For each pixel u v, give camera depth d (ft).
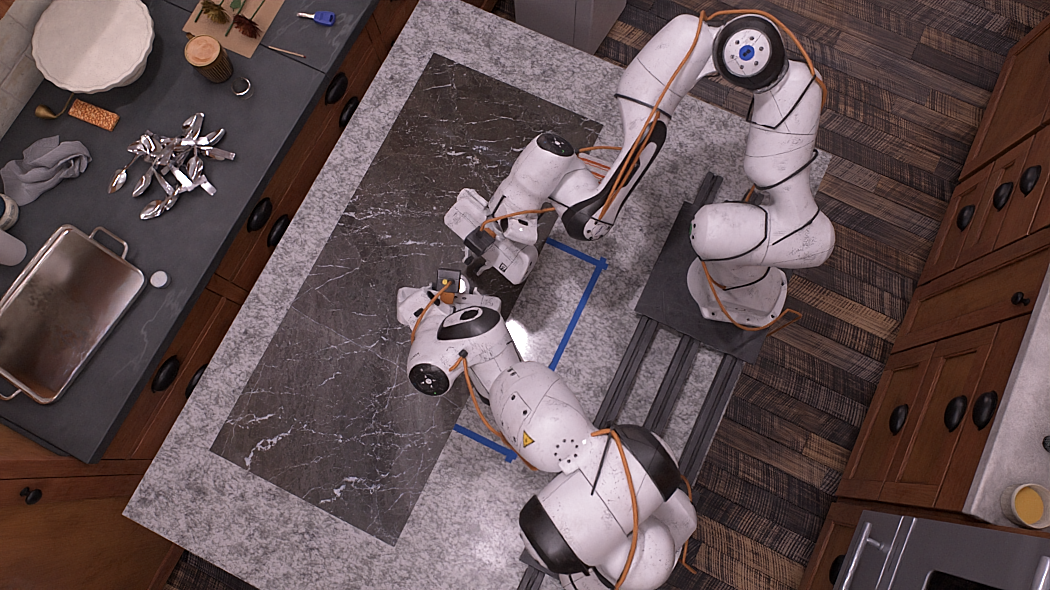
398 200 5.636
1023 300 5.568
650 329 5.232
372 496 5.134
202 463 5.216
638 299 5.419
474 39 5.944
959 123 8.743
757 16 3.664
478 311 3.848
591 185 4.222
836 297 8.292
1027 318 5.469
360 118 5.805
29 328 5.299
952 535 4.953
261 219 5.827
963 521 5.176
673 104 3.997
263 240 6.153
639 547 2.908
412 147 5.734
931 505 5.556
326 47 5.790
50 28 5.454
